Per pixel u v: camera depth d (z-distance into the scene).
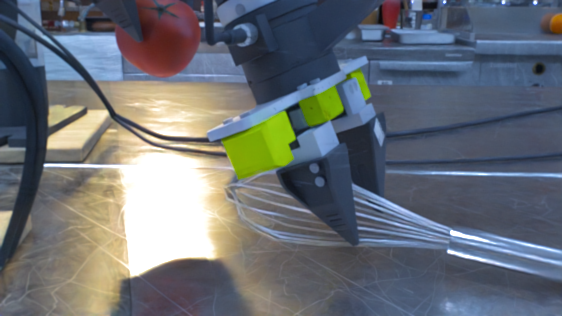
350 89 0.368
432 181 0.514
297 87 0.319
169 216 0.426
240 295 0.313
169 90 1.016
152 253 0.364
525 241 0.322
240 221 0.418
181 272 0.339
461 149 0.626
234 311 0.297
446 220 0.422
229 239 0.386
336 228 0.337
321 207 0.328
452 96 0.975
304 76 0.325
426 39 2.120
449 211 0.441
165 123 0.746
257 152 0.281
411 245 0.346
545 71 2.056
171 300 0.307
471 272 0.342
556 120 0.783
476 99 0.947
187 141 0.643
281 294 0.314
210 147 0.626
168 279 0.330
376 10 2.627
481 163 0.572
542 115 0.817
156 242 0.380
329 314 0.295
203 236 0.391
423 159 0.565
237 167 0.290
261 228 0.392
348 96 0.363
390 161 0.560
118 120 0.640
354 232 0.338
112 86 1.058
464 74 1.986
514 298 0.312
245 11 0.320
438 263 0.353
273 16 0.318
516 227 0.410
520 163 0.573
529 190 0.491
